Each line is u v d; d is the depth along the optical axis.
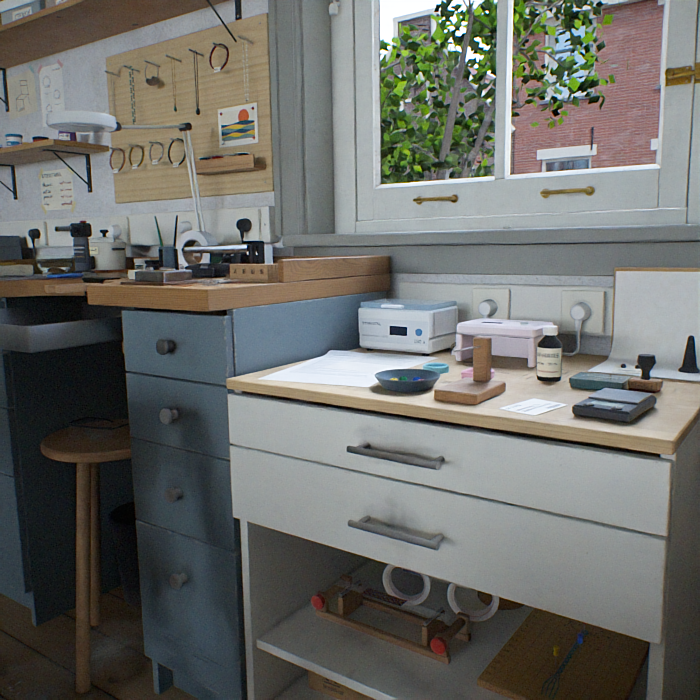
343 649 1.258
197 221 1.923
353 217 1.874
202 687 1.491
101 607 1.786
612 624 0.858
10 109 2.550
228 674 1.339
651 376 1.138
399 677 1.174
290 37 1.753
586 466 0.850
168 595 1.417
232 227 1.923
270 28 1.774
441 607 1.290
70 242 2.379
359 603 1.396
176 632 1.419
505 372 1.220
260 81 1.825
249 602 1.276
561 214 1.547
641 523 0.821
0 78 2.563
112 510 1.946
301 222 1.811
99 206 2.322
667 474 0.796
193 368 1.278
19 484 1.738
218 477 1.278
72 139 2.170
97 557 1.738
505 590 0.939
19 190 2.591
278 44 1.774
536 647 1.231
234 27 1.851
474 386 1.029
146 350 1.351
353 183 1.859
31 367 1.739
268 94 1.815
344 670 1.196
